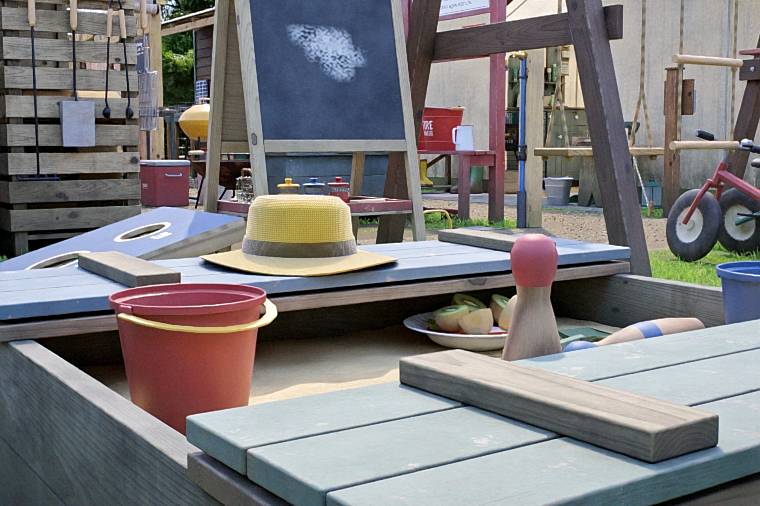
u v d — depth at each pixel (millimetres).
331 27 2946
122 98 4299
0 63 4985
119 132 4305
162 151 9967
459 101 9263
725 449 567
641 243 2503
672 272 3649
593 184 7183
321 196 1500
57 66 5152
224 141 3028
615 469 534
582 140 7244
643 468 535
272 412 663
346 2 2985
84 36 11752
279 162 5638
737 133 4329
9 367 1125
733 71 3540
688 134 7088
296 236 1398
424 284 1453
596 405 593
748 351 846
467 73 9135
